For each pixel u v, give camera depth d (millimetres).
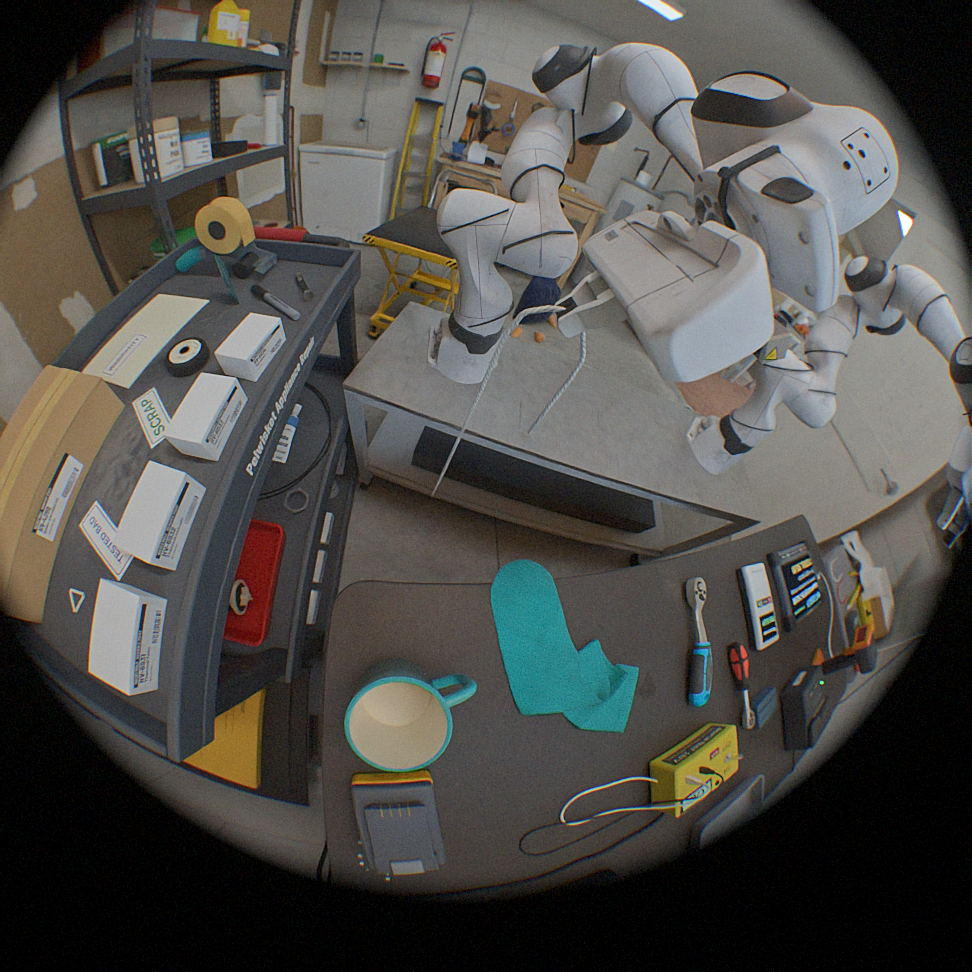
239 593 348
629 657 253
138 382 261
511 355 761
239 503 217
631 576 331
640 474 594
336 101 1735
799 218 71
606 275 180
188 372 291
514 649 247
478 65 1596
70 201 307
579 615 286
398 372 619
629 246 183
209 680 119
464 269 470
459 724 184
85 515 142
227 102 812
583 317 192
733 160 109
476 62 1576
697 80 1282
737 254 95
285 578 423
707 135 143
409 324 742
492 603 279
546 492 854
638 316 130
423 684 153
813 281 83
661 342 113
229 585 186
